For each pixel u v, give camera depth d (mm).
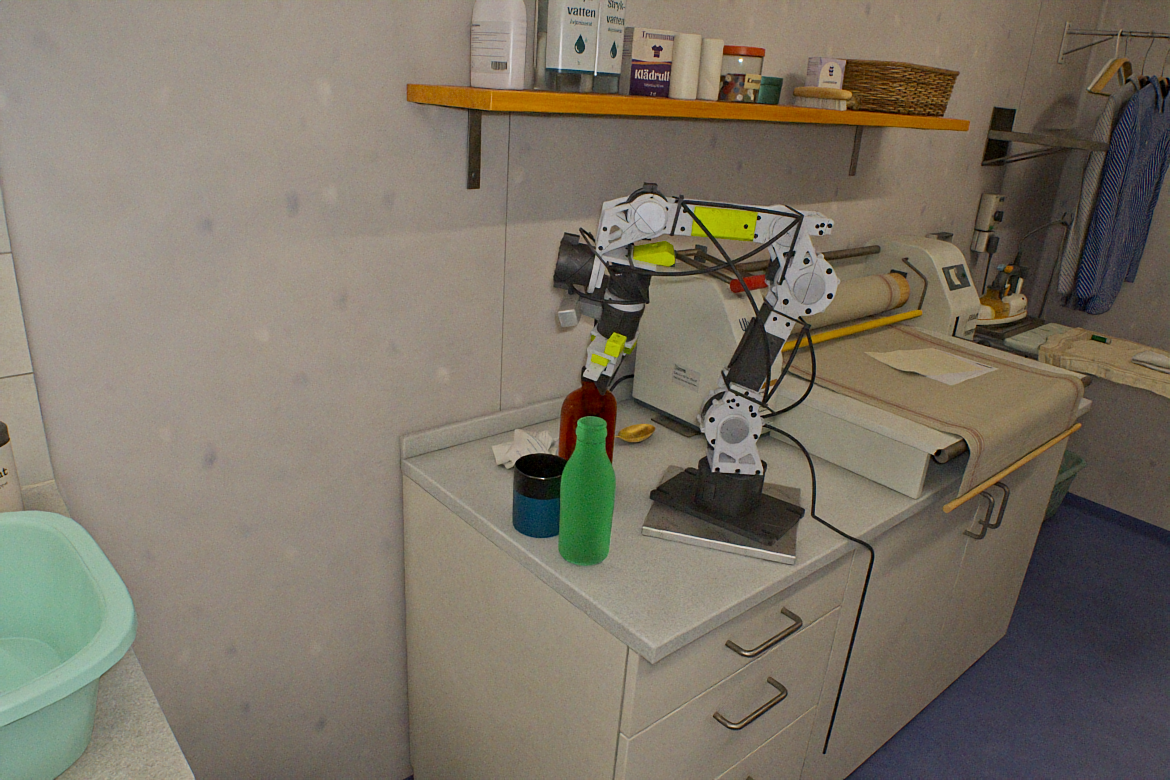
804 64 1742
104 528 1094
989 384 1613
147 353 1059
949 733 1940
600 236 1070
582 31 1145
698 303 1487
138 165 979
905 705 1769
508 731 1281
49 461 1012
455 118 1243
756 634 1175
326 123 1115
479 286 1376
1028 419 1478
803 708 1386
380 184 1198
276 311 1157
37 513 737
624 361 1674
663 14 1441
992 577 1888
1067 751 1896
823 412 1459
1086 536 2898
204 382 1122
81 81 909
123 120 951
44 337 971
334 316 1220
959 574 1711
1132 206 2574
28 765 568
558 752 1176
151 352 1062
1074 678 2151
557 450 1367
